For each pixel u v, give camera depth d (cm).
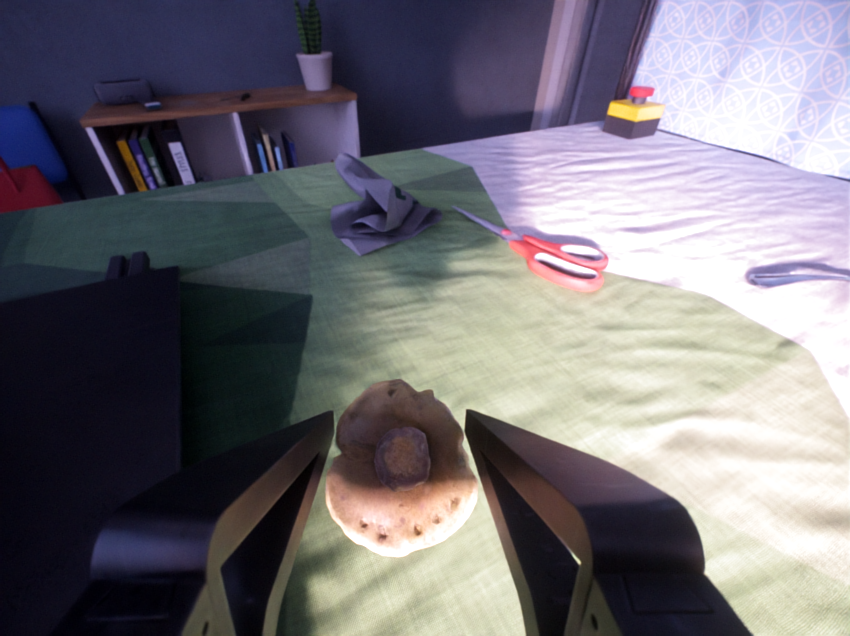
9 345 25.1
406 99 183.2
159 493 7.3
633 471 21.7
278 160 149.0
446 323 31.8
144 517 6.6
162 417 20.6
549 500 7.8
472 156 65.2
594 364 28.1
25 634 13.6
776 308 32.8
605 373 27.4
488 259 39.5
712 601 5.9
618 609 5.8
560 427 24.0
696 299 33.9
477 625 16.5
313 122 169.6
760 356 28.5
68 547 15.7
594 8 180.1
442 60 179.6
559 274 35.2
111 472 18.2
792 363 27.9
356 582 17.8
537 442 10.1
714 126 68.0
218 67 146.8
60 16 122.8
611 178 56.6
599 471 8.2
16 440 19.6
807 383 26.5
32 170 120.0
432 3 164.1
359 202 42.1
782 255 39.4
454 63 182.7
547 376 27.3
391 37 165.2
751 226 44.4
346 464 13.4
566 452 9.3
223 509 6.8
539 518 10.5
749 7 59.9
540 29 190.3
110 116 119.3
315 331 31.2
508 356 28.8
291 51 153.4
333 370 27.9
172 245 42.6
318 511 20.2
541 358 28.6
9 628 13.7
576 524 6.8
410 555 18.6
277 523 10.3
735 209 48.0
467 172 59.3
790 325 31.1
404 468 11.4
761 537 19.0
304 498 11.0
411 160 64.0
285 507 10.7
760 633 16.2
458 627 16.4
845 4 51.4
